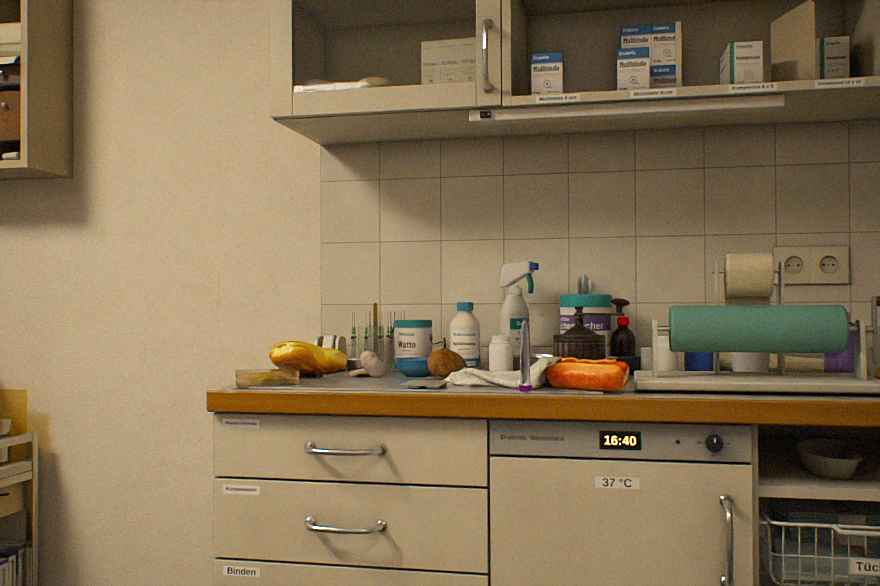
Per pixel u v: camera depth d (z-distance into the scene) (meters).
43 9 2.136
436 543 1.450
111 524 2.216
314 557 1.494
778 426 1.873
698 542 1.362
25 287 2.276
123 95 2.222
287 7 1.790
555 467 1.410
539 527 1.414
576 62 1.974
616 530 1.389
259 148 2.143
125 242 2.217
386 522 1.468
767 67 1.888
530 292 1.883
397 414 1.444
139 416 2.203
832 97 1.639
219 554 1.531
